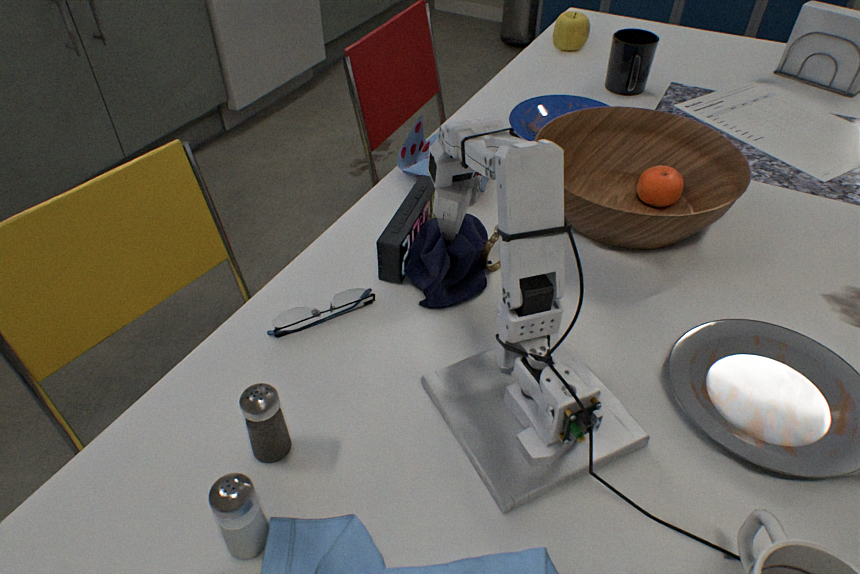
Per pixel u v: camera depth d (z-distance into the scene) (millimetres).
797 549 448
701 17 2595
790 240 857
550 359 567
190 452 600
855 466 578
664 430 625
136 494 568
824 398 652
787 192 944
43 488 572
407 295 767
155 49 2079
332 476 583
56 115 1856
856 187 954
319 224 2104
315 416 632
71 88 1870
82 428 1495
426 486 576
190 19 2164
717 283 790
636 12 2698
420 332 720
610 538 543
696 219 760
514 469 574
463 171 687
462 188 699
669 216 743
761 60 1306
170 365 1640
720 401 647
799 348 688
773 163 1004
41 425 1500
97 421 1510
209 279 1891
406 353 696
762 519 474
